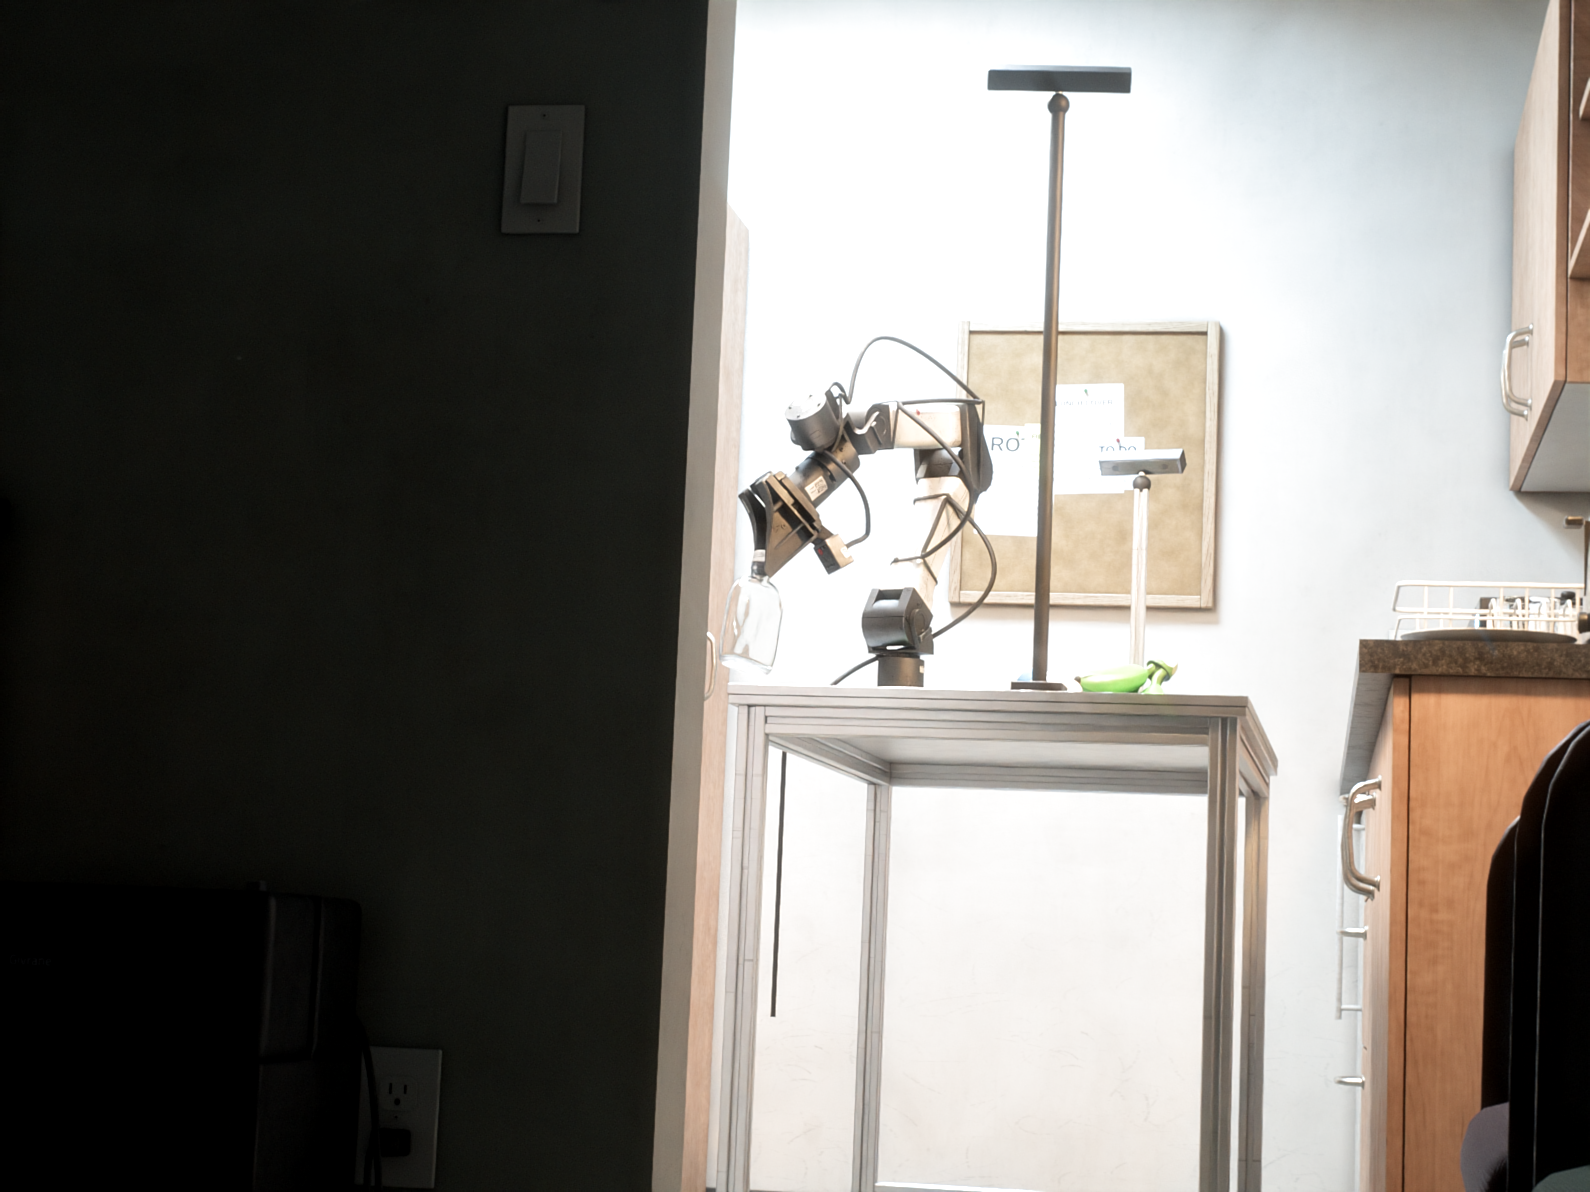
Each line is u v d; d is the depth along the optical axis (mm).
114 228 2632
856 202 5760
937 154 5744
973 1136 5483
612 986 2464
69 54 2662
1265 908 4161
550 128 2568
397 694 2530
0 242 2649
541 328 2551
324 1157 2384
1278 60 5654
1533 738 3256
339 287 2588
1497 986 1697
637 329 2536
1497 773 3258
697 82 2557
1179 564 5542
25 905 2285
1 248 2648
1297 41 5652
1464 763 3265
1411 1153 3220
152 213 2628
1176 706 3324
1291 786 5468
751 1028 3383
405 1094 2472
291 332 2590
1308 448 5545
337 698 2539
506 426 2545
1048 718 3361
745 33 5844
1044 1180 5450
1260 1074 4132
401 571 2544
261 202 2611
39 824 2570
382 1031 2493
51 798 2571
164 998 2256
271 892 2274
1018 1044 5491
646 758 2485
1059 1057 5475
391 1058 2480
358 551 2553
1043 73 3474
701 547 2580
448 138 2589
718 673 5552
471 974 2486
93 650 2582
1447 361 5523
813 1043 5556
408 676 2530
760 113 5817
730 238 5582
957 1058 5507
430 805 2512
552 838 2490
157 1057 2476
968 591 5597
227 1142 2236
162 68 2644
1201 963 5453
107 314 2622
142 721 2566
